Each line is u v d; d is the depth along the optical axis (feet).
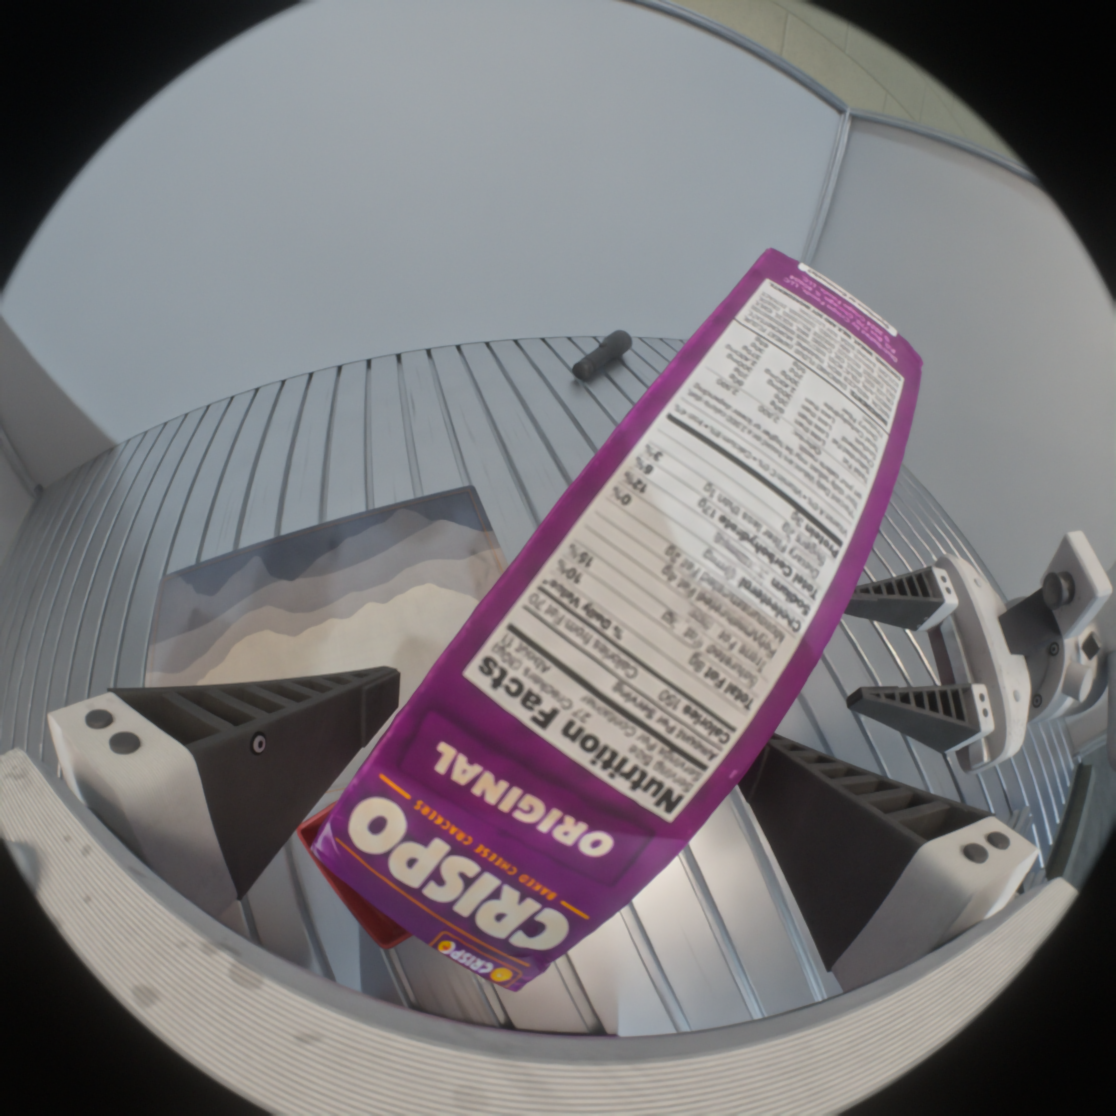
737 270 2.148
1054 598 0.256
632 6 0.519
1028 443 1.073
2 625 0.590
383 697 0.277
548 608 0.241
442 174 1.267
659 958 0.571
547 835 0.219
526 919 0.212
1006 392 1.121
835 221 1.708
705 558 0.238
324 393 1.703
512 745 0.228
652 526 0.245
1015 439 1.156
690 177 1.537
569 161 1.370
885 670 1.060
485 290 1.882
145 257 0.817
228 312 1.340
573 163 1.384
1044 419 0.918
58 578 0.850
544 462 1.477
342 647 0.950
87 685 0.675
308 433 1.494
